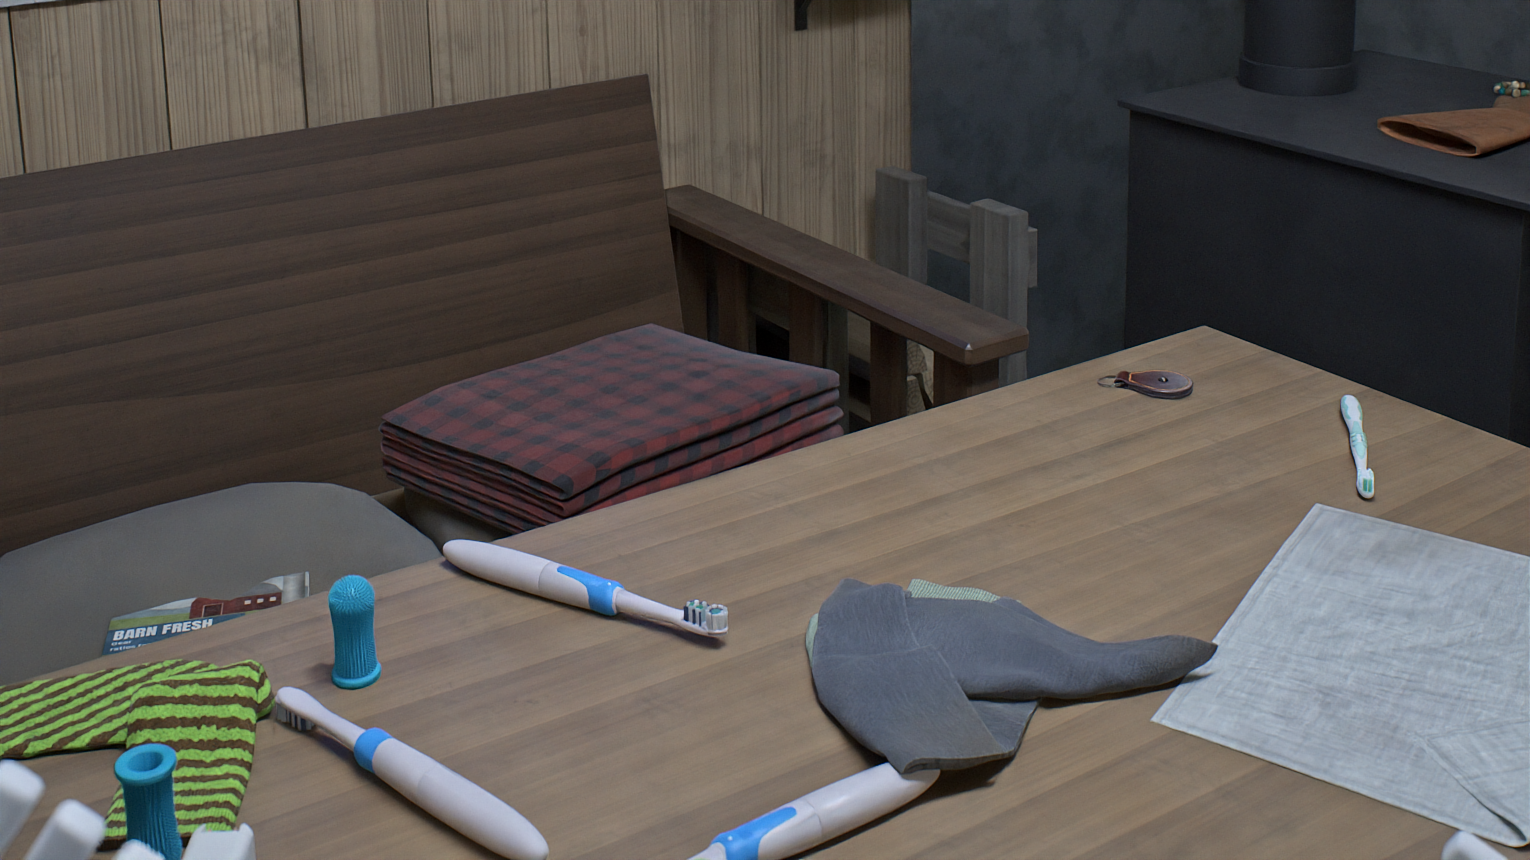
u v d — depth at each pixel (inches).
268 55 91.99
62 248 84.23
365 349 91.34
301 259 90.00
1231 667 41.18
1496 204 77.13
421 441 81.18
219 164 88.27
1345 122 89.62
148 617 70.52
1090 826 35.73
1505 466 50.99
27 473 82.70
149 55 88.77
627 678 41.85
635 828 36.26
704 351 89.85
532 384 84.96
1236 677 40.76
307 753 39.27
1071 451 53.22
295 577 73.48
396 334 92.23
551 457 75.68
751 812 36.64
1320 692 40.00
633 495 75.74
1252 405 56.02
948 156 115.91
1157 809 36.17
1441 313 80.26
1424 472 50.84
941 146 115.47
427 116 93.97
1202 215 92.43
